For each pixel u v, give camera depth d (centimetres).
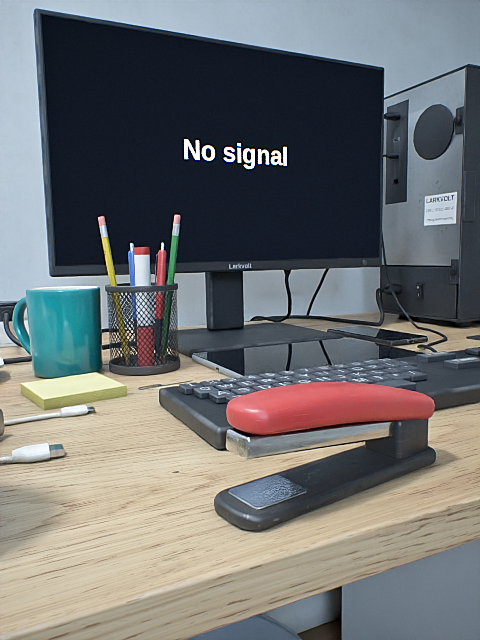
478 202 88.2
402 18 120.3
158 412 44.8
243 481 30.8
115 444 37.3
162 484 30.6
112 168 70.8
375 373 48.0
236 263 80.1
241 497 26.7
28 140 90.0
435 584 83.4
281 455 34.7
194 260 77.1
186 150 74.9
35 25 65.3
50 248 68.6
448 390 44.3
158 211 74.0
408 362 52.5
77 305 57.1
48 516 27.1
